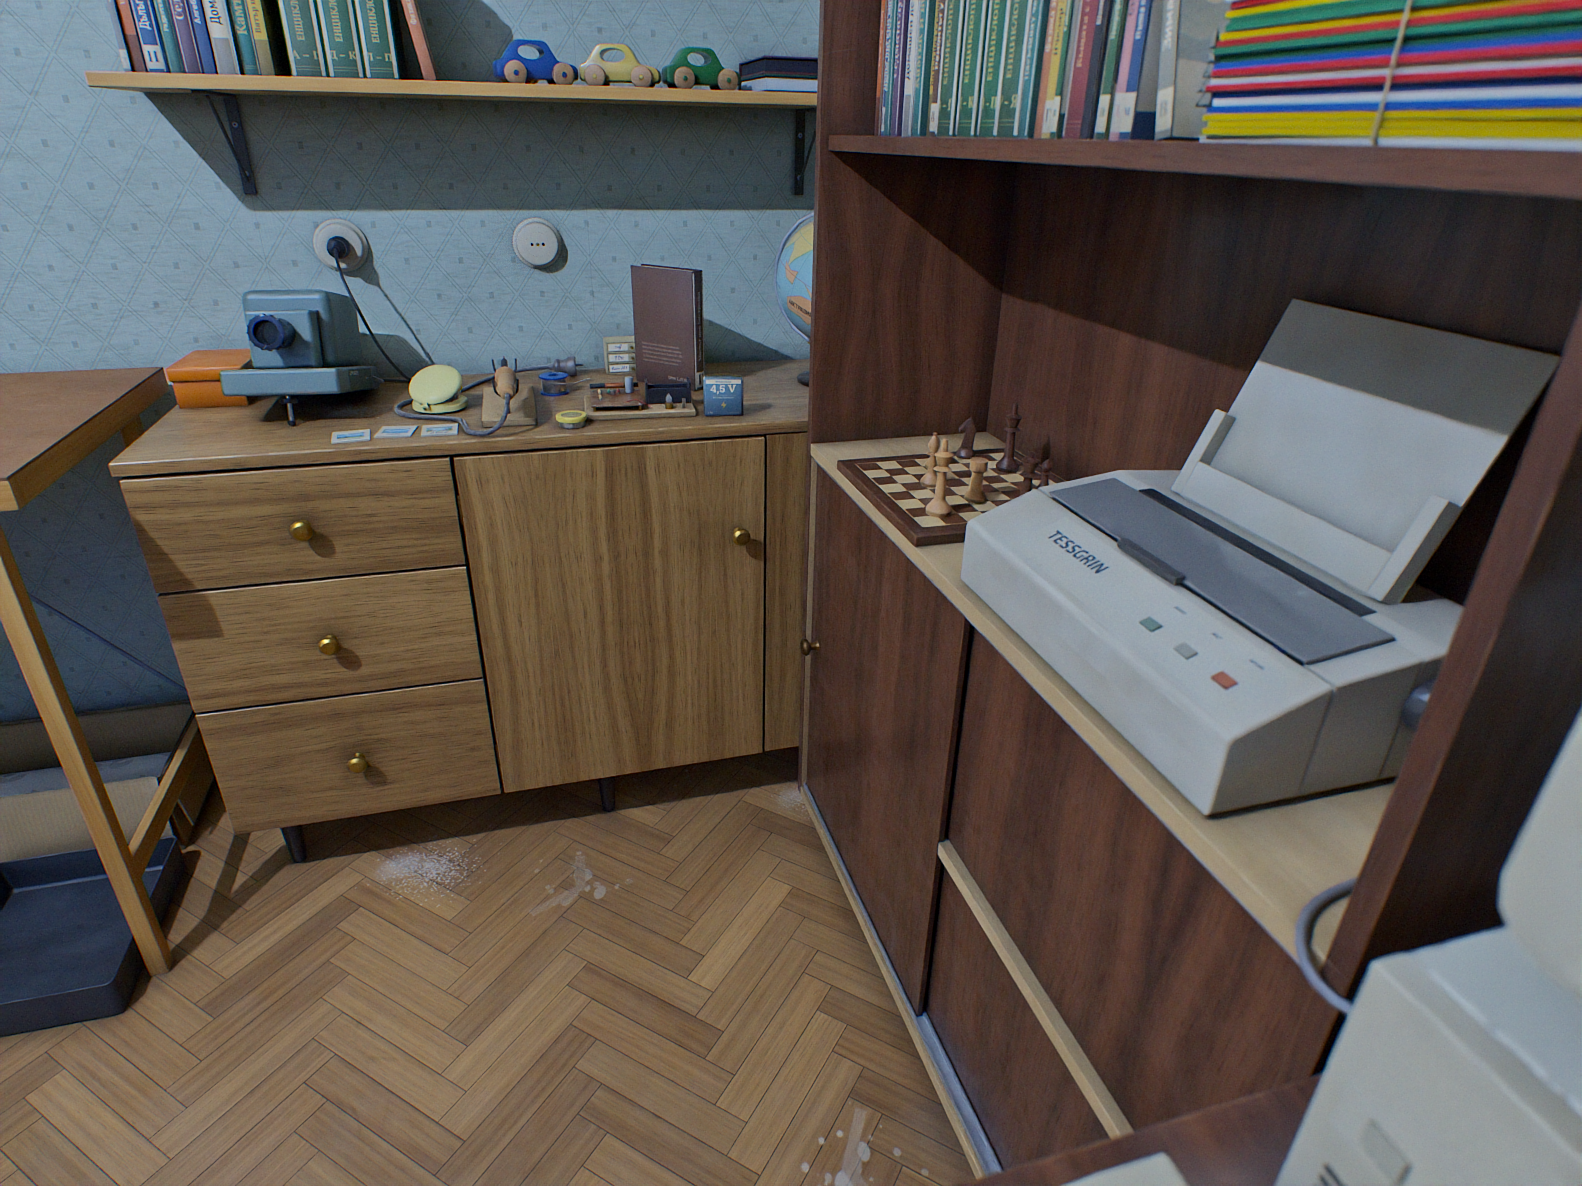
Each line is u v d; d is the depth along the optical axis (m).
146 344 1.512
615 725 1.575
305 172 1.470
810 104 1.442
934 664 1.048
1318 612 0.671
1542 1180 0.280
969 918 1.066
